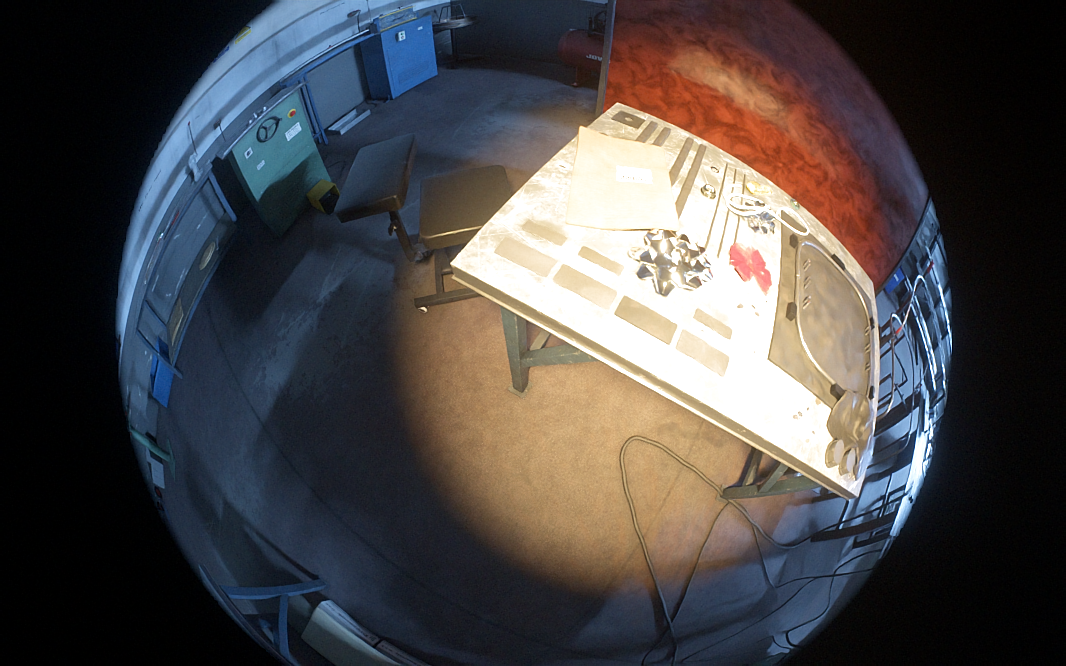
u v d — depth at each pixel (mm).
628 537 1049
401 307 1442
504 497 1124
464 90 2373
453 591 939
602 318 528
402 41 1872
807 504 998
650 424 1239
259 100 1245
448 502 1108
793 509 1005
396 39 1787
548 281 554
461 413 1256
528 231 596
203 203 1294
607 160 678
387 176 855
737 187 693
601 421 1247
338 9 1062
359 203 815
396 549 1004
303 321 1410
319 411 1229
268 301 1463
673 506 1093
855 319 530
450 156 1896
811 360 478
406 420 1236
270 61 951
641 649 764
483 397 1284
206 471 953
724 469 1143
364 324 1406
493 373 1324
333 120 2321
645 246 561
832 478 380
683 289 553
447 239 1065
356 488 1102
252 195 1272
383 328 1399
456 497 1118
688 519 1064
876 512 708
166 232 682
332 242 1618
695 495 1106
